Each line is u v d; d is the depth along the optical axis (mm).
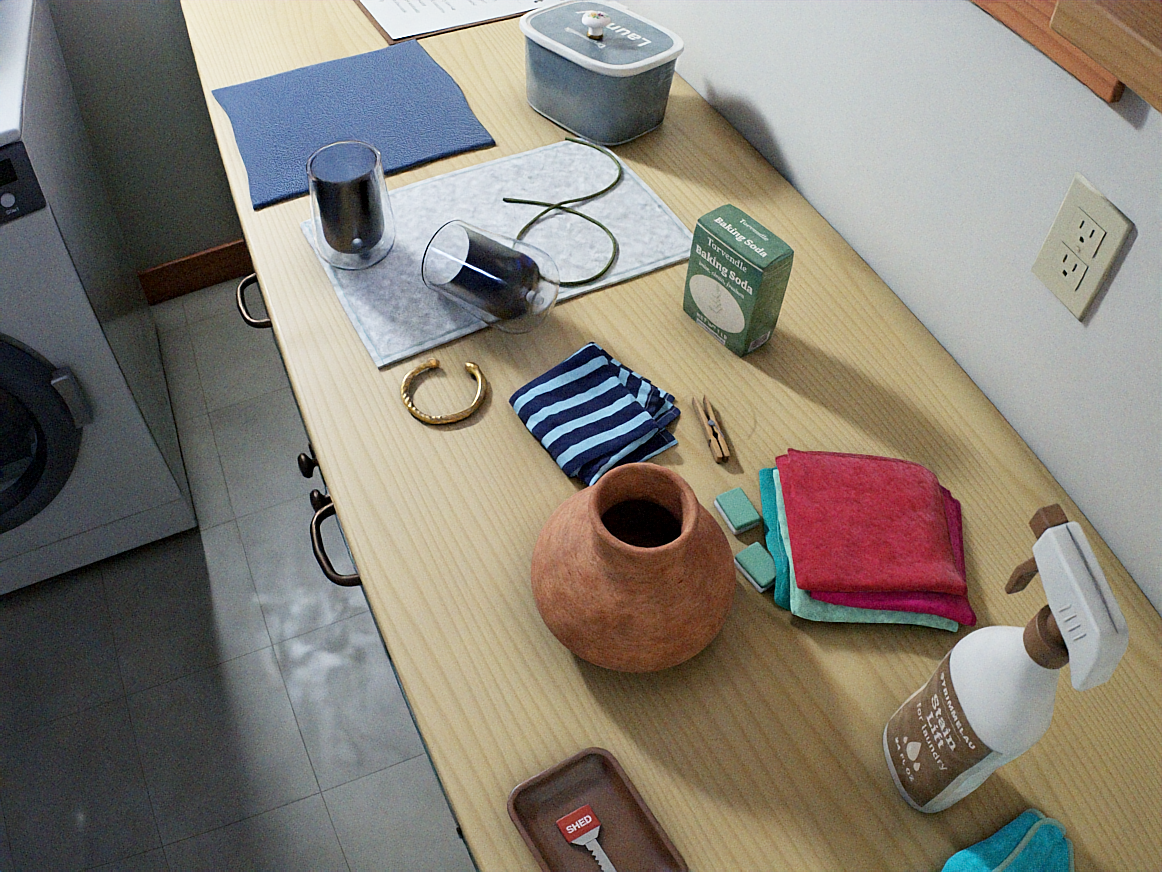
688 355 892
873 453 828
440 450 809
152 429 1567
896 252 947
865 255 1000
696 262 869
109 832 1392
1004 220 784
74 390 1338
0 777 1424
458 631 703
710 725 663
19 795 1409
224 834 1416
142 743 1502
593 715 665
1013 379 842
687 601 635
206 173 1997
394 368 866
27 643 1599
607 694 676
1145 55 378
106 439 1484
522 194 1032
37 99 1187
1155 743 650
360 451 805
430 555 744
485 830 608
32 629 1619
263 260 956
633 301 935
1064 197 707
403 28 1275
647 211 1022
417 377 861
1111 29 391
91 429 1451
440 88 1169
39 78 1234
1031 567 478
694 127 1142
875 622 707
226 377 2041
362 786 1491
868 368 893
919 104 833
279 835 1425
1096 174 664
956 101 785
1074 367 760
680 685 683
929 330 939
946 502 783
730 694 679
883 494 760
